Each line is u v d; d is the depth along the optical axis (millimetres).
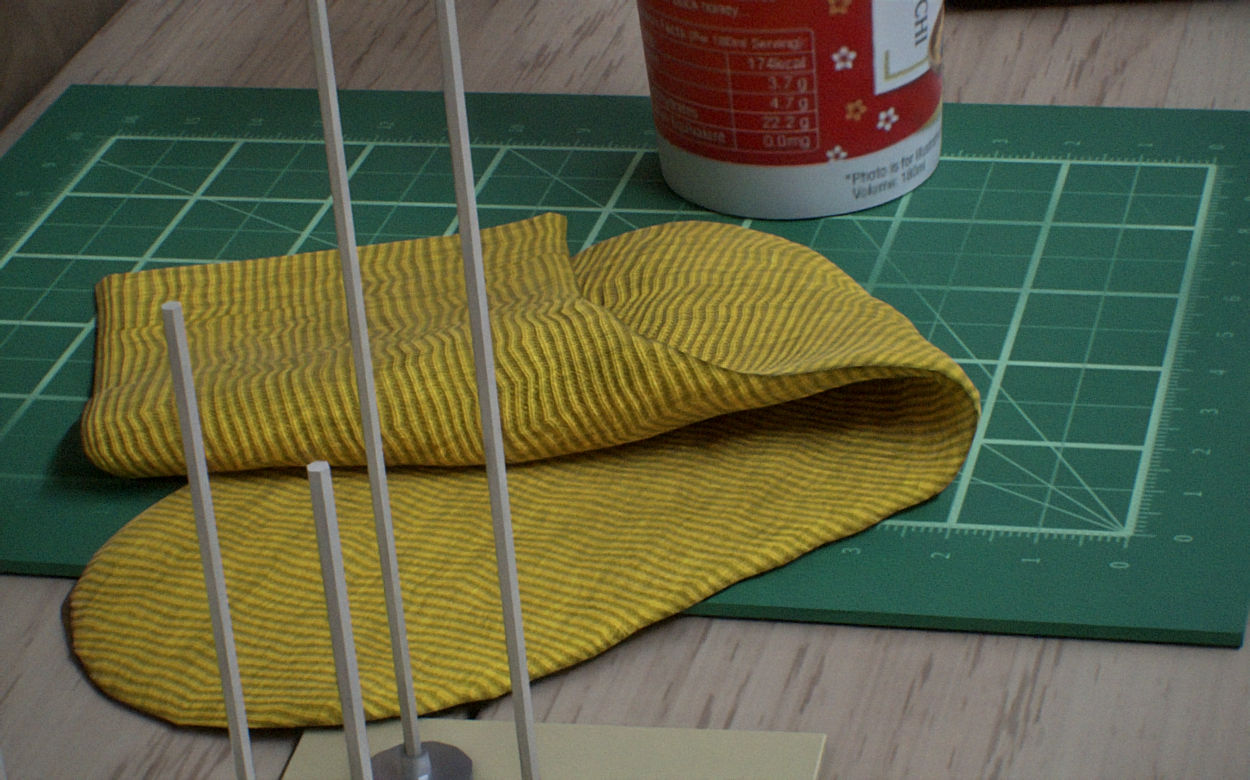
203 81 679
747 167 590
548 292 548
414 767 450
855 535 498
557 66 671
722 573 487
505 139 634
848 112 584
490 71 671
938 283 568
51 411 553
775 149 586
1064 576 484
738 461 514
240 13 710
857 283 570
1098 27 666
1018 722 458
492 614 482
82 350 571
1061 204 591
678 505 503
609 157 623
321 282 579
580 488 510
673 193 607
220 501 515
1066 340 547
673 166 603
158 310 575
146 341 565
